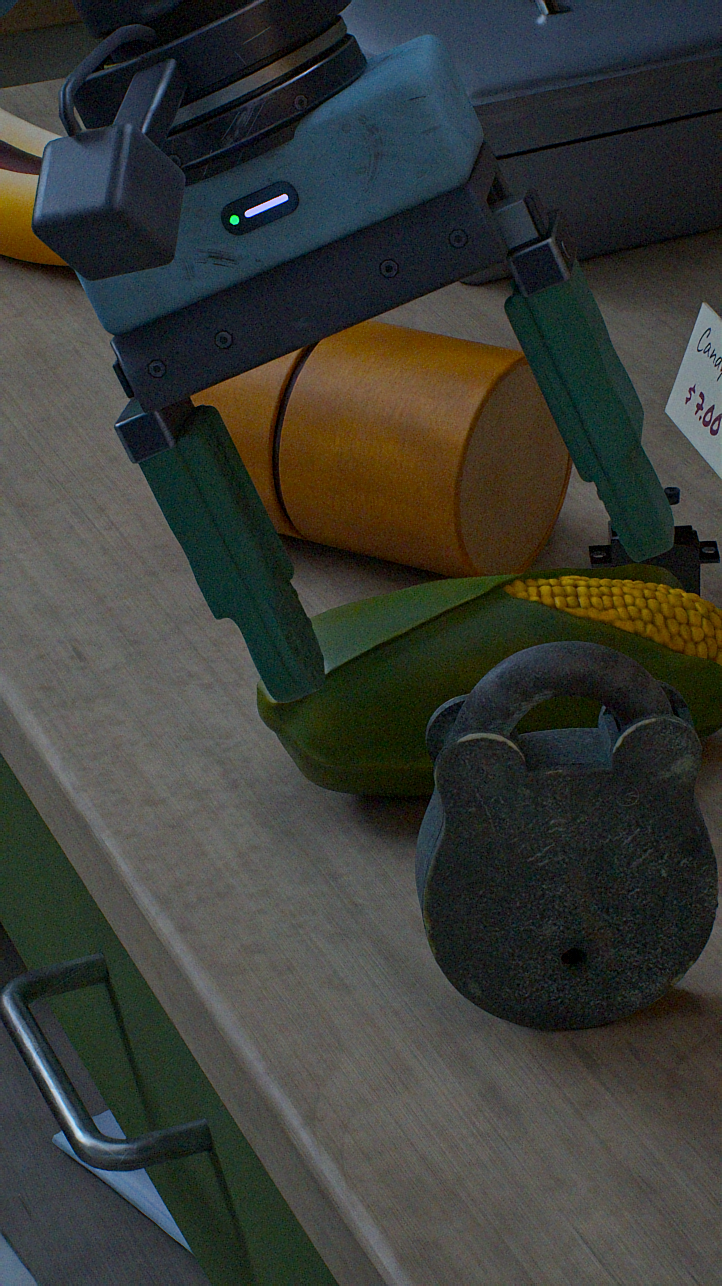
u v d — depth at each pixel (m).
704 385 1.176
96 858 0.964
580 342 0.782
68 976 1.066
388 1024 0.864
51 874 1.120
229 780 0.981
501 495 1.069
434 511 1.050
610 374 0.788
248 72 0.756
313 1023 0.866
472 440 1.045
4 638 1.068
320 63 0.762
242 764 0.989
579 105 1.303
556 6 1.362
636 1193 0.796
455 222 0.765
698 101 1.327
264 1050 0.856
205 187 0.768
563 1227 0.786
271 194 0.767
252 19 0.749
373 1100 0.835
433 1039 0.857
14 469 1.184
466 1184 0.802
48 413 1.227
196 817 0.962
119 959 1.052
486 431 1.052
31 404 1.236
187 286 0.777
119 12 0.760
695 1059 0.844
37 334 1.296
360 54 0.779
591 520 1.127
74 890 1.092
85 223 0.697
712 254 1.341
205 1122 0.989
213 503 0.806
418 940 0.899
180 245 0.774
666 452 1.173
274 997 0.878
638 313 1.289
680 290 1.308
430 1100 0.834
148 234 0.701
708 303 1.295
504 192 0.802
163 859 0.942
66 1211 1.522
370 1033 0.861
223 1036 0.870
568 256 0.781
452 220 0.765
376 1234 0.787
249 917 0.913
